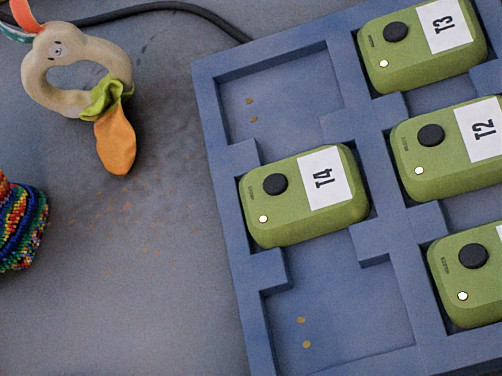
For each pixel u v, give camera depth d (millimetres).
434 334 598
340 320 631
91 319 698
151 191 736
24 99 815
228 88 745
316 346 627
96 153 767
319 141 699
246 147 702
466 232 611
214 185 695
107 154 747
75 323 700
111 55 737
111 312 696
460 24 685
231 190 688
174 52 793
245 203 669
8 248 717
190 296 684
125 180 747
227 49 750
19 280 731
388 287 632
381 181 658
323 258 655
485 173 632
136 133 765
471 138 641
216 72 742
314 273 652
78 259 725
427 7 700
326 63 730
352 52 715
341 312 633
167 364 665
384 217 645
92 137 776
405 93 698
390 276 635
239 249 664
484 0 703
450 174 634
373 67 689
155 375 663
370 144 674
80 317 701
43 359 694
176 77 781
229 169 697
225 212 681
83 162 767
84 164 766
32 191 743
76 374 681
